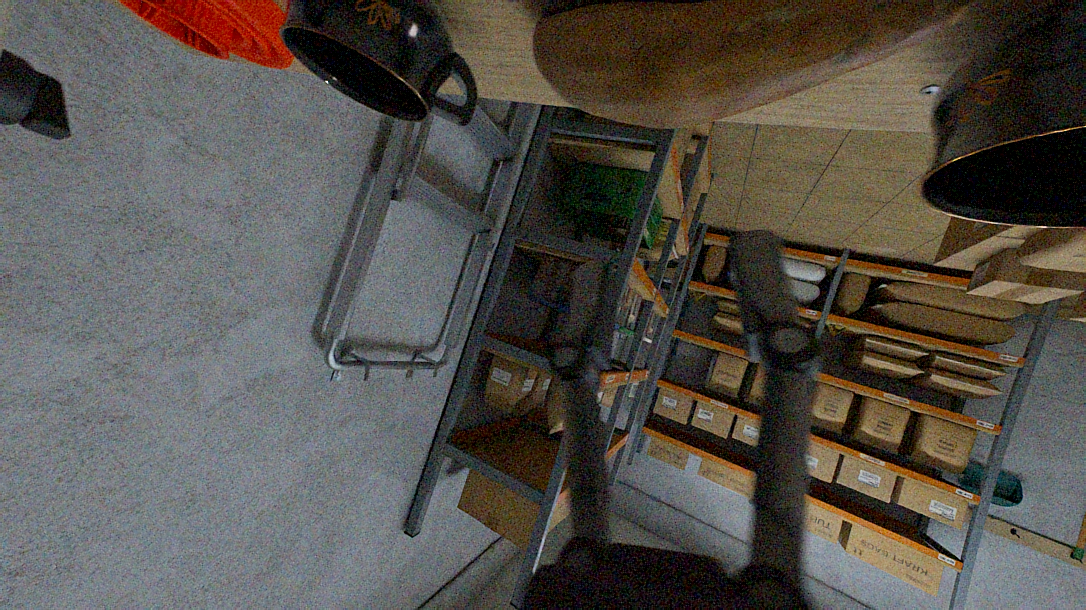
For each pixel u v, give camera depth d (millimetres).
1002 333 2594
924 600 2911
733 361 3051
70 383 571
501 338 1496
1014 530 2798
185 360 664
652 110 220
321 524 1023
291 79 681
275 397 811
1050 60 156
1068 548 2731
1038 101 156
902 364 2699
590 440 102
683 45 198
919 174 1826
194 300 650
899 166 1806
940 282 2658
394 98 318
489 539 2093
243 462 798
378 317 983
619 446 2108
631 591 72
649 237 1636
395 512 1285
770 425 86
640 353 3751
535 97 351
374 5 236
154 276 603
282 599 993
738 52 188
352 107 781
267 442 827
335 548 1095
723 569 75
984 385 2568
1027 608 2771
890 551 2642
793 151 1903
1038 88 157
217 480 767
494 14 269
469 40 305
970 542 2483
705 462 3047
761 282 106
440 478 1470
